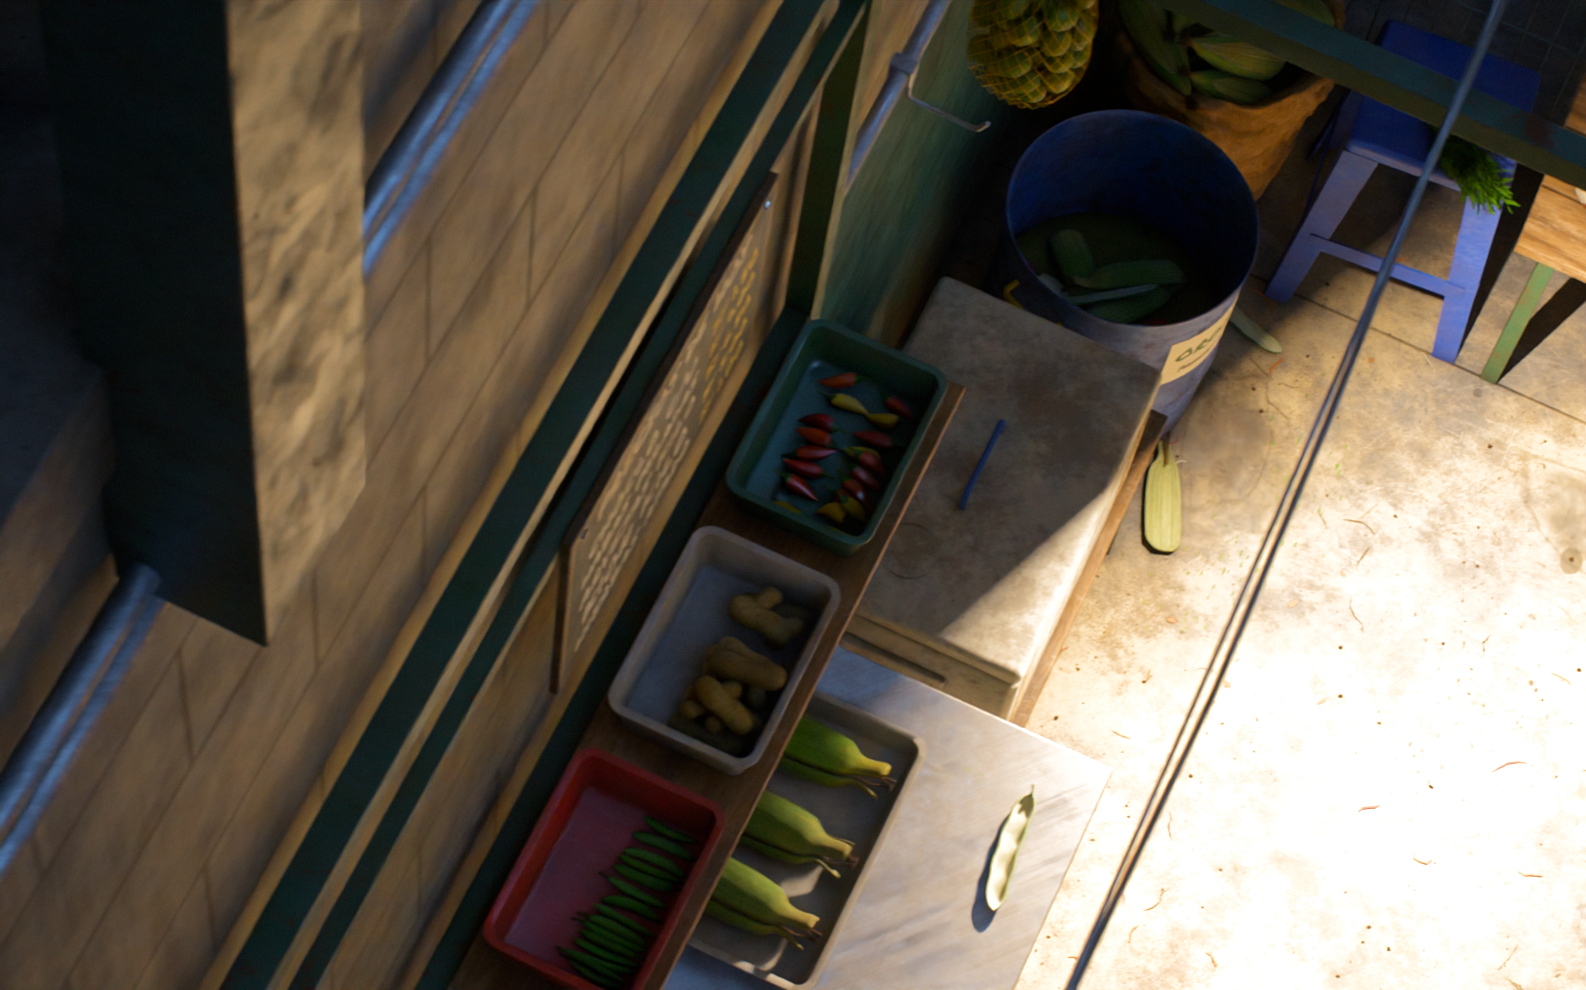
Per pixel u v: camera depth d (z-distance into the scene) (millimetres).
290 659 2916
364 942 3741
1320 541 5952
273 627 2311
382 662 3255
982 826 4700
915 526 5084
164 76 1790
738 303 3892
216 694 2735
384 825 3399
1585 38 6013
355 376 2244
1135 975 5545
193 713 2693
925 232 5764
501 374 3224
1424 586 5930
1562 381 6154
